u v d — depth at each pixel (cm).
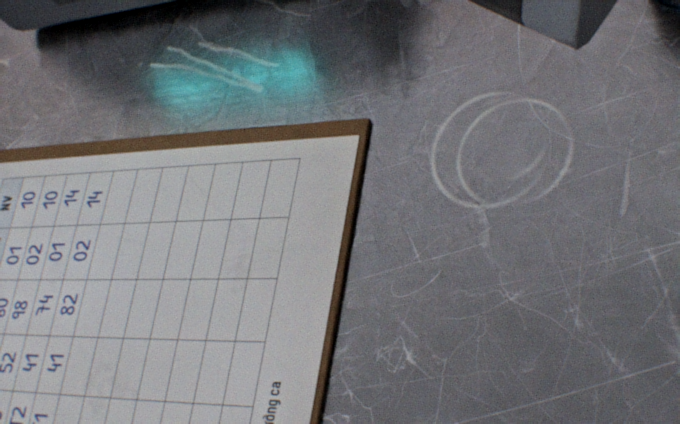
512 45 56.3
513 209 52.7
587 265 50.0
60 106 68.8
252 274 57.2
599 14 9.8
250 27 64.4
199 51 65.4
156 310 58.9
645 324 47.7
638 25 53.6
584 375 48.0
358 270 55.0
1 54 73.5
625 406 46.7
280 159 59.3
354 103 59.1
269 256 57.1
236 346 55.9
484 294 51.6
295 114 60.5
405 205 55.3
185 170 61.8
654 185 50.1
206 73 64.5
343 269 55.1
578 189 51.6
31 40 72.6
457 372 50.7
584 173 51.8
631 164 50.9
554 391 48.4
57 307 62.0
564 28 9.4
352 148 57.5
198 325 57.4
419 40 58.9
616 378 47.4
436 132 56.2
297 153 58.9
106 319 60.1
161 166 62.7
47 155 67.2
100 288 61.2
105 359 59.1
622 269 49.2
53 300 62.3
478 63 56.7
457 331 51.5
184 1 67.7
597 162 51.7
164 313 58.6
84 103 68.0
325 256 55.7
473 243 52.9
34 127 69.1
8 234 65.9
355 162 57.2
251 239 58.0
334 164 57.6
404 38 59.4
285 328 55.1
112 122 66.3
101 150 65.3
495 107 55.3
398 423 50.9
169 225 60.8
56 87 69.7
